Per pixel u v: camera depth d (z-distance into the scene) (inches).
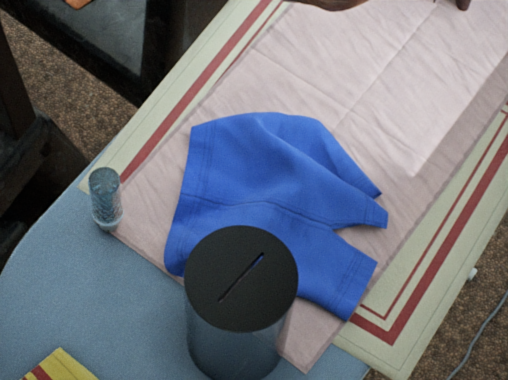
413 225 46.52
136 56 68.78
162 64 64.29
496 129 48.99
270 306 37.66
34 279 44.54
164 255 44.71
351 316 44.52
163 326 43.93
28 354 43.05
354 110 48.95
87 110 88.61
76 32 69.78
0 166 56.93
